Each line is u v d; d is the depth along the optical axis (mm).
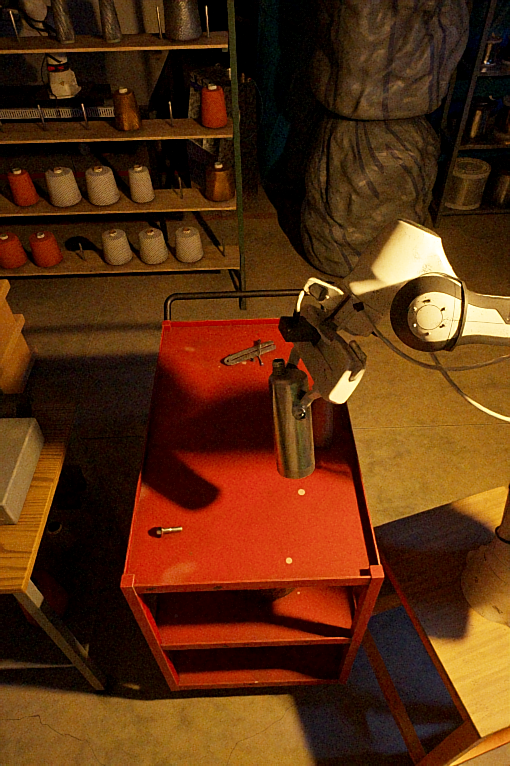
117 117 2323
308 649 1520
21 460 1153
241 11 4873
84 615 1506
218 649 1525
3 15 3660
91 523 1715
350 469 1175
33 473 1213
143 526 1084
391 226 742
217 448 1224
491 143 3183
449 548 1227
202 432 1259
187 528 1078
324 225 2899
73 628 1481
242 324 1544
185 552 1041
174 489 1146
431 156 2747
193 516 1098
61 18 2069
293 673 1476
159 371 1413
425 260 741
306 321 809
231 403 1325
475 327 655
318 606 1284
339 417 1284
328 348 816
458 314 651
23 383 2466
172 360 1444
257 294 1549
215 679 1470
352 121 2639
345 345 806
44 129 2389
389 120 2597
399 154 2577
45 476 1213
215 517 1095
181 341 1500
